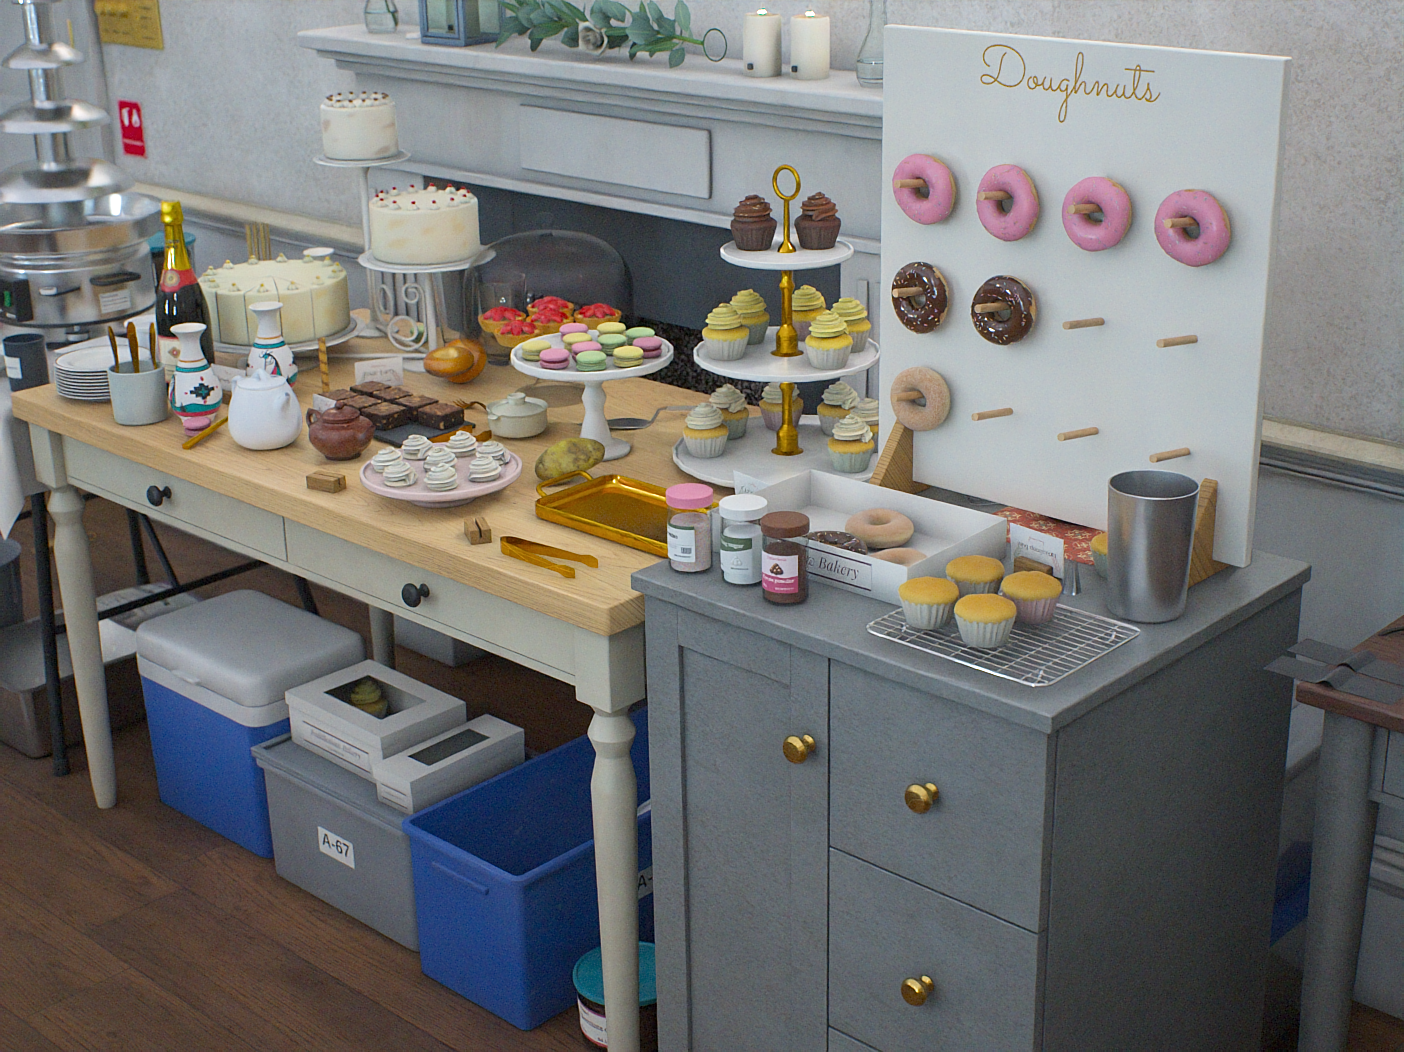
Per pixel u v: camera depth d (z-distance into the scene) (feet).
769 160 10.651
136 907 10.859
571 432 10.230
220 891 11.000
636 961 8.864
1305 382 9.227
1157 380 7.753
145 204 12.737
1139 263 7.670
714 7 11.064
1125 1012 7.689
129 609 12.562
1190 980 8.052
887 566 7.588
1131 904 7.519
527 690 13.342
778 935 8.042
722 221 10.901
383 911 10.480
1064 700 6.810
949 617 7.246
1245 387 7.501
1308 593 9.509
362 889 10.564
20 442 11.213
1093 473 8.073
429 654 13.853
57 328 12.110
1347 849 7.494
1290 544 9.505
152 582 15.272
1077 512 8.178
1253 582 7.757
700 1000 8.496
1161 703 7.329
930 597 7.179
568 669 8.541
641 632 8.348
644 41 10.796
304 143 13.957
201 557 15.745
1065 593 7.678
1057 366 8.054
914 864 7.378
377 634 13.177
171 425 10.469
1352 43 8.648
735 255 9.256
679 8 10.651
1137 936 7.617
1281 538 9.529
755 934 8.138
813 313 9.616
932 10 10.085
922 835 7.311
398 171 12.755
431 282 11.287
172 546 15.984
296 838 10.888
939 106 8.109
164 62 14.867
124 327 12.292
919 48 8.100
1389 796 7.370
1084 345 7.939
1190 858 7.798
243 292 11.018
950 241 8.251
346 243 13.802
